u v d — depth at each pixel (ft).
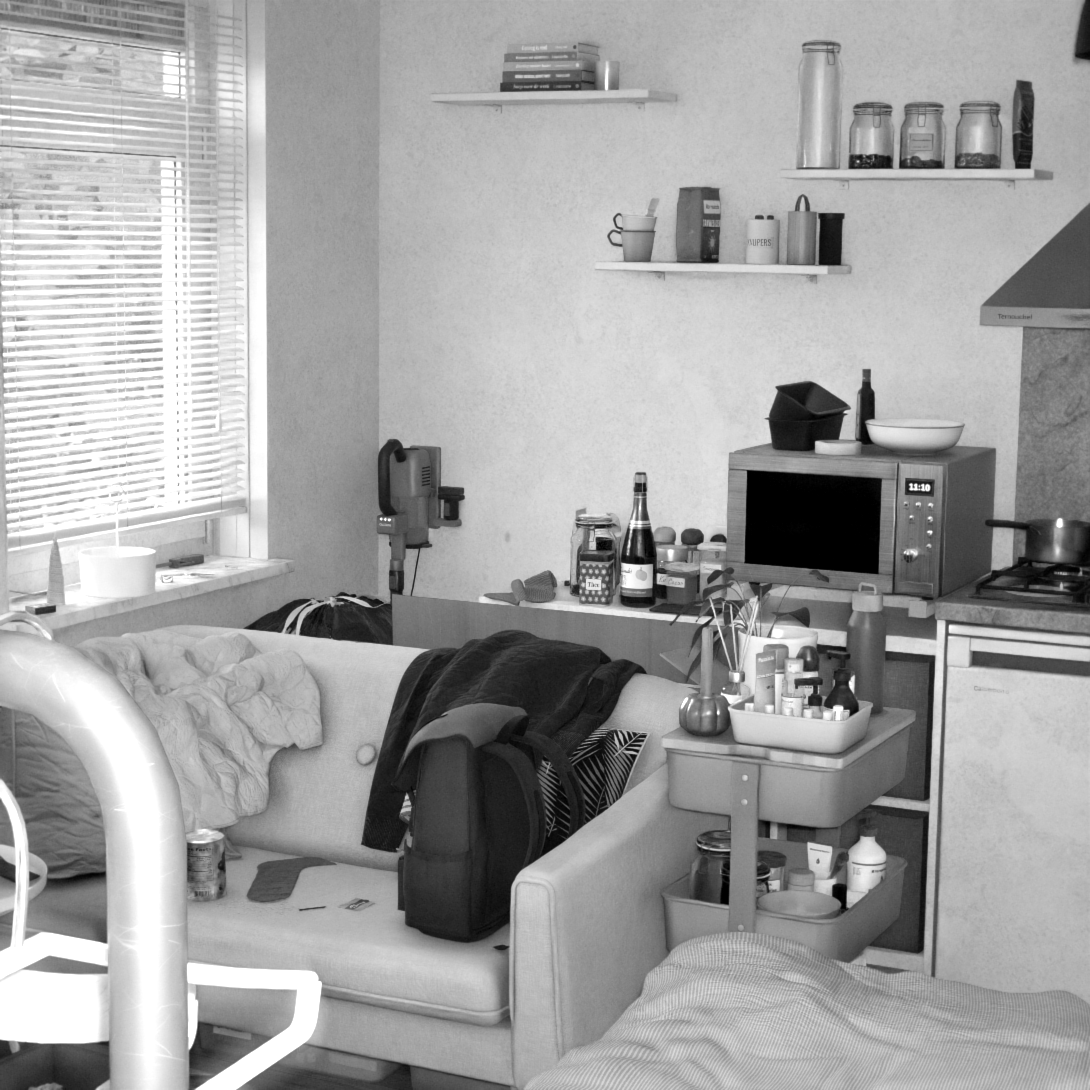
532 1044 12.218
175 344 16.833
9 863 12.735
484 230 18.570
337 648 14.969
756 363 17.631
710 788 12.449
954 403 16.949
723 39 17.418
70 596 15.902
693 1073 8.682
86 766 2.209
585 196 18.117
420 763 12.411
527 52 17.610
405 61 18.706
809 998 9.274
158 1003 2.216
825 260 17.017
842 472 15.808
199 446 17.696
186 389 16.999
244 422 17.752
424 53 18.616
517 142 18.331
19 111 15.488
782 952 9.920
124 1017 2.218
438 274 18.818
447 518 18.906
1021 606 15.023
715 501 17.937
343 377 18.671
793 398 16.754
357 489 19.020
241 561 17.705
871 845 13.322
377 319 19.110
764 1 17.229
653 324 17.987
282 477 17.927
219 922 12.908
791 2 17.133
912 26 16.733
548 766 13.517
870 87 16.936
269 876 13.629
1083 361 16.454
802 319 17.413
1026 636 15.003
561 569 18.642
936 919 15.636
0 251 14.600
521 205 18.387
